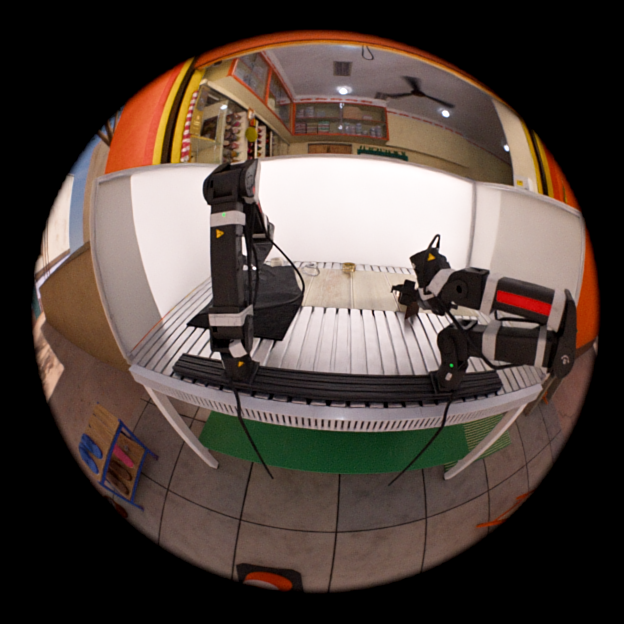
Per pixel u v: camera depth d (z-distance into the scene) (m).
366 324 0.657
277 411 0.403
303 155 0.865
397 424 0.386
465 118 1.831
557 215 0.234
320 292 0.836
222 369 0.468
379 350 0.573
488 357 0.290
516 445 0.728
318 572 0.312
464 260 1.021
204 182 0.322
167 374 0.455
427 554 0.282
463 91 0.860
